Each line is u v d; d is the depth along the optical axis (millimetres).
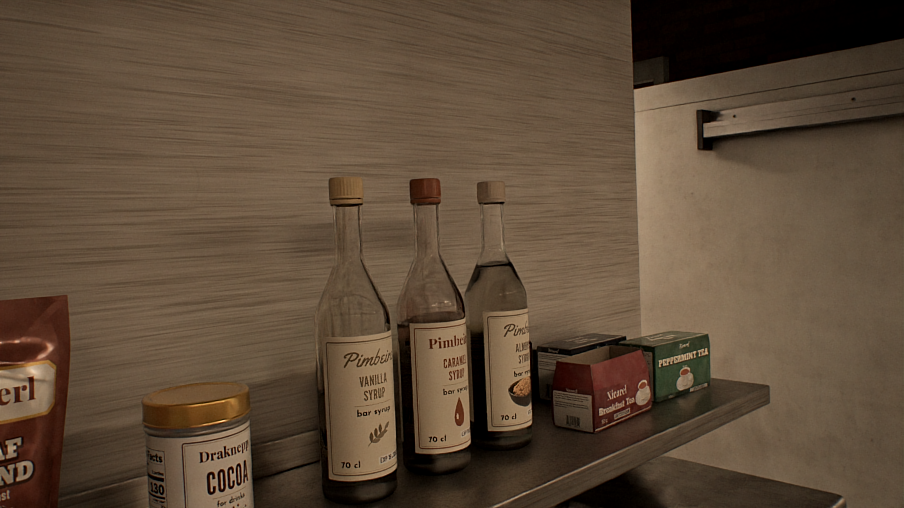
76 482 633
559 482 714
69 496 620
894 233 1972
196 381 708
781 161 2178
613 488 1052
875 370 2025
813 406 2151
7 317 486
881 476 2029
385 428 670
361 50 847
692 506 975
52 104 620
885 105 1915
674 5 5409
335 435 659
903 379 1976
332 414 659
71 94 631
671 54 5449
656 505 983
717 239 2338
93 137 643
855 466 2077
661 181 2470
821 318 2121
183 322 699
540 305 1072
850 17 4554
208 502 540
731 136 2285
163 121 686
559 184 1104
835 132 2065
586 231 1152
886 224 1985
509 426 796
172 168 692
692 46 5325
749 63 5029
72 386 631
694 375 1035
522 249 1045
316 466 776
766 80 2196
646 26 5587
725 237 2318
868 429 2047
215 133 722
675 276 2453
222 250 727
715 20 5188
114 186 655
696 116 2297
